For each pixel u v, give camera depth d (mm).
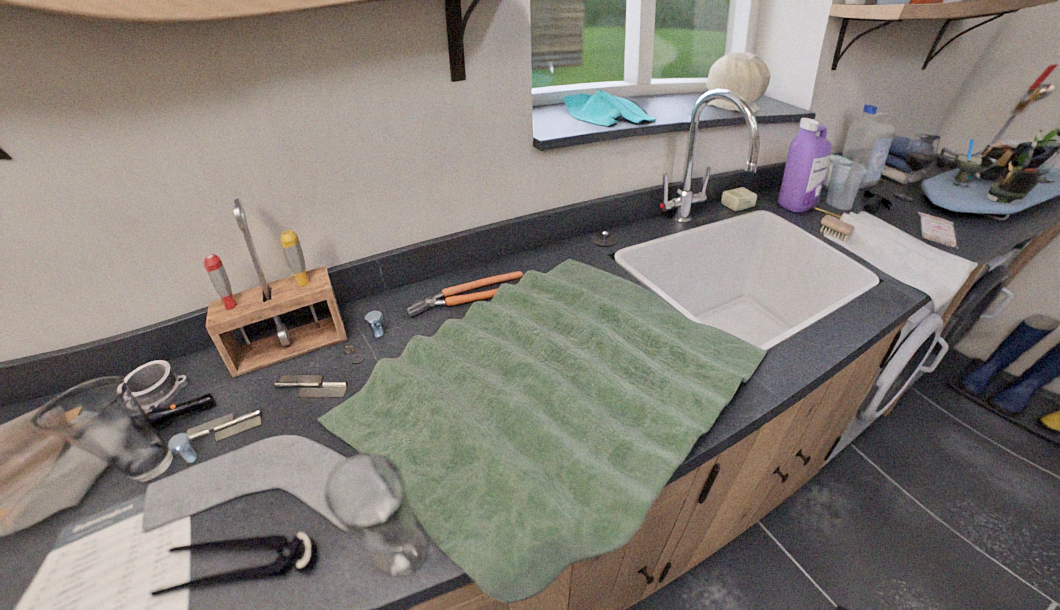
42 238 599
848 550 1308
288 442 628
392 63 728
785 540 1370
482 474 584
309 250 838
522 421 630
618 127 1001
